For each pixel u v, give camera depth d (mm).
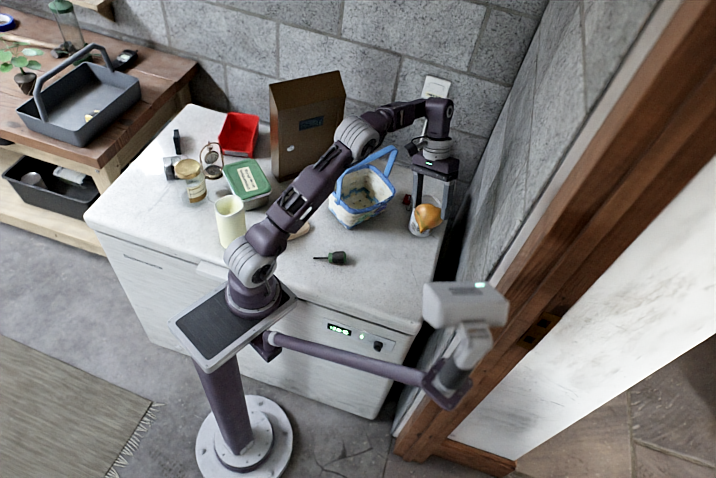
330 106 1355
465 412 1348
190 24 1683
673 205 718
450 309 558
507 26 1378
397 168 1603
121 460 1690
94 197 1902
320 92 1317
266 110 1884
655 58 540
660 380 2199
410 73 1582
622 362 1061
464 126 1677
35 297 2039
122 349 1948
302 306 1335
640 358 1031
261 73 1758
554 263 793
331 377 1661
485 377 1159
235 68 1773
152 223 1324
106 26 1796
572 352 1088
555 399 1278
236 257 931
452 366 596
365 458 1812
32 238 2222
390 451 1844
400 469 1805
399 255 1370
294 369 1705
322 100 1320
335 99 1341
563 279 798
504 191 1074
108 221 1310
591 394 1204
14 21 1799
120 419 1774
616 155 610
